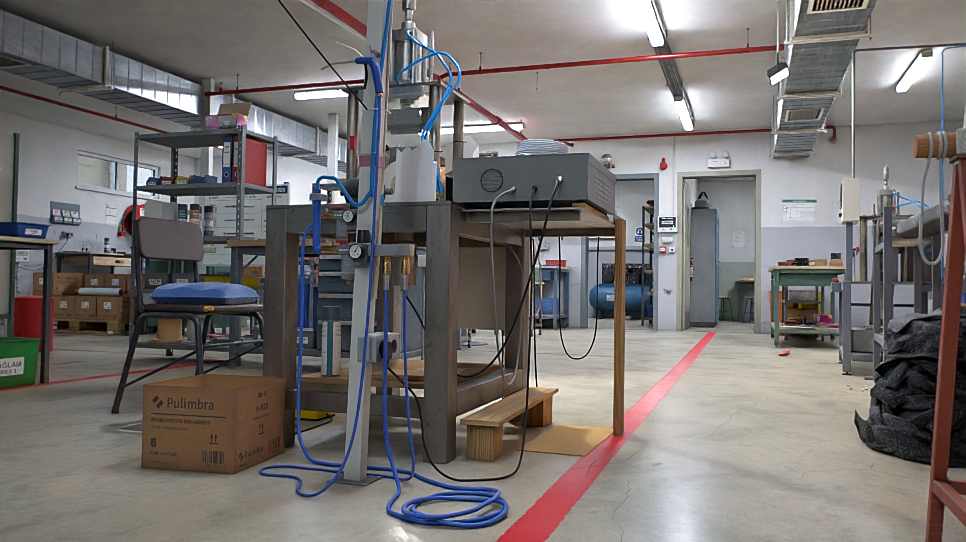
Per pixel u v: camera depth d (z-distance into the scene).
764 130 9.938
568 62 6.717
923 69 7.322
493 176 2.427
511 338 3.128
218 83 8.196
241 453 2.203
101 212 11.145
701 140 10.379
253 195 7.527
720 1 5.684
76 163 10.727
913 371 2.551
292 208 2.528
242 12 6.055
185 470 2.197
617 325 2.838
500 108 9.147
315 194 2.109
